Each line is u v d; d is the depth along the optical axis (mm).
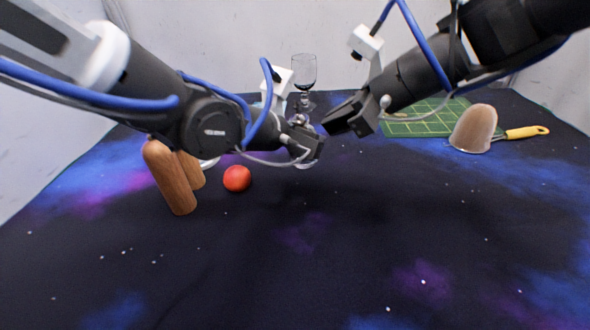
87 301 351
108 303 347
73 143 617
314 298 338
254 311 330
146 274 378
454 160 547
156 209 480
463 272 355
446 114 699
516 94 777
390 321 312
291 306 332
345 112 315
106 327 324
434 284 344
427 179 505
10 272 392
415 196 471
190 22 756
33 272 390
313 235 416
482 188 478
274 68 315
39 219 475
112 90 150
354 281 353
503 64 215
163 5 733
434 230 411
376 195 478
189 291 354
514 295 328
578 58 617
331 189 497
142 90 162
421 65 249
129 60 152
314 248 397
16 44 116
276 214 455
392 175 520
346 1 708
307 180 521
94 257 405
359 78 851
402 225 422
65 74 134
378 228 420
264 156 594
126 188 531
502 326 302
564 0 160
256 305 335
